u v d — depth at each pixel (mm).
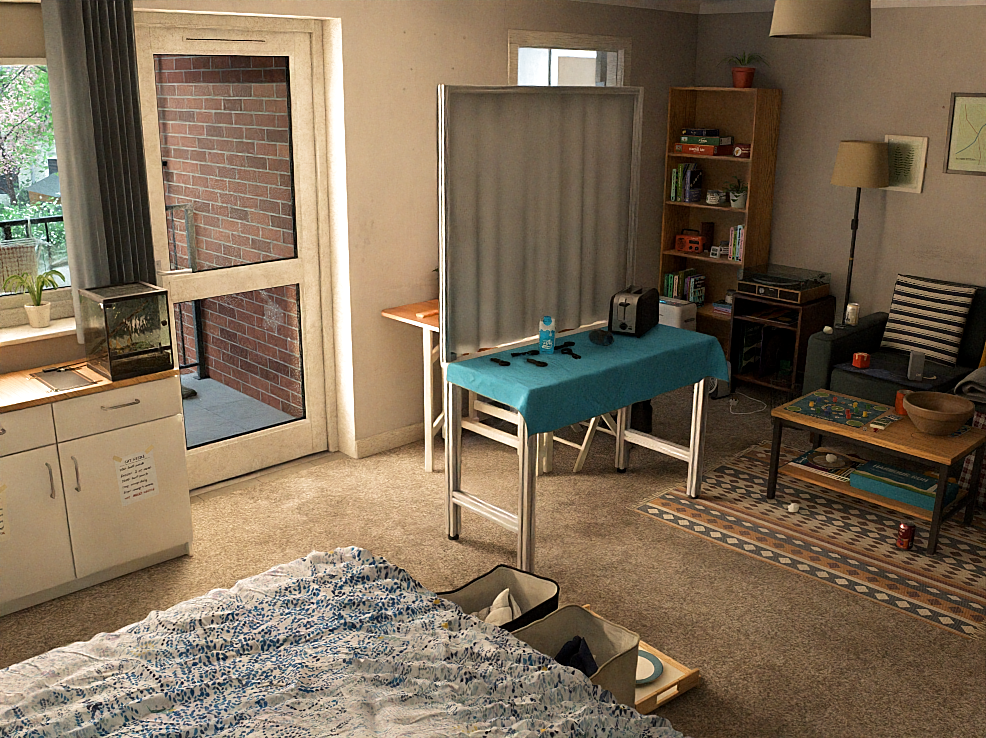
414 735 1759
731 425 5232
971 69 4772
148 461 3495
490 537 3920
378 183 4458
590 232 4151
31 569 3266
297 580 2324
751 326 5671
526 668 1983
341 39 4150
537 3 4907
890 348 4983
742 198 5665
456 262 3679
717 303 5910
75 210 3376
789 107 5554
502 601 2831
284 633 2126
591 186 4092
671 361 3881
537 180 3871
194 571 3613
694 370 4002
